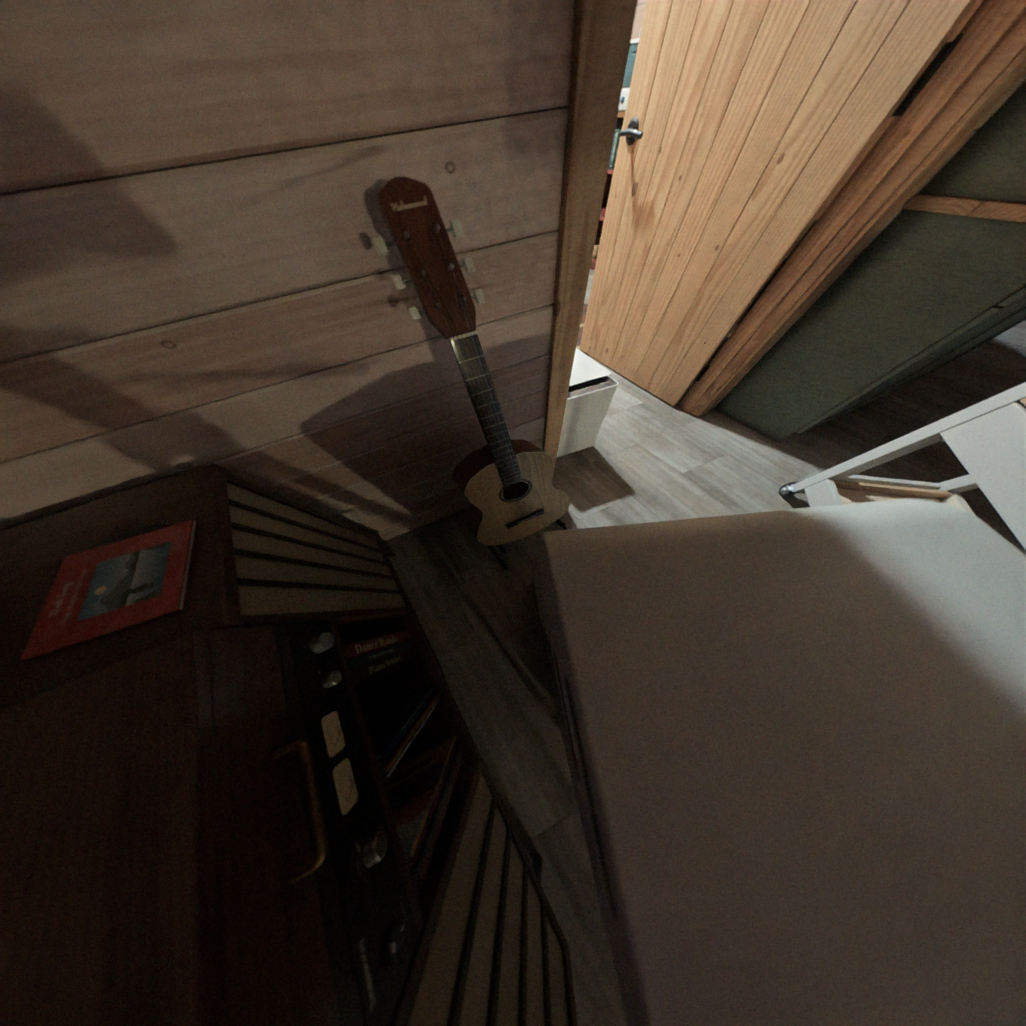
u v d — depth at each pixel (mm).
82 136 226
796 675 176
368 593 711
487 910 418
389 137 292
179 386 401
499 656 916
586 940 603
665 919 130
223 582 363
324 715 383
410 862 386
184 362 379
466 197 355
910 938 122
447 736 687
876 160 658
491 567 1088
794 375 1119
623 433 1435
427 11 241
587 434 1255
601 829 173
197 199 274
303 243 330
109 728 255
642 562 224
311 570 566
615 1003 560
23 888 203
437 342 508
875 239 788
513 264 447
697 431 1404
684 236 1028
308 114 259
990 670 170
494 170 344
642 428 1444
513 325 543
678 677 180
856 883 131
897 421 1343
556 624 266
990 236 660
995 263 674
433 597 1039
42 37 193
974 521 222
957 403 1379
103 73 210
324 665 438
